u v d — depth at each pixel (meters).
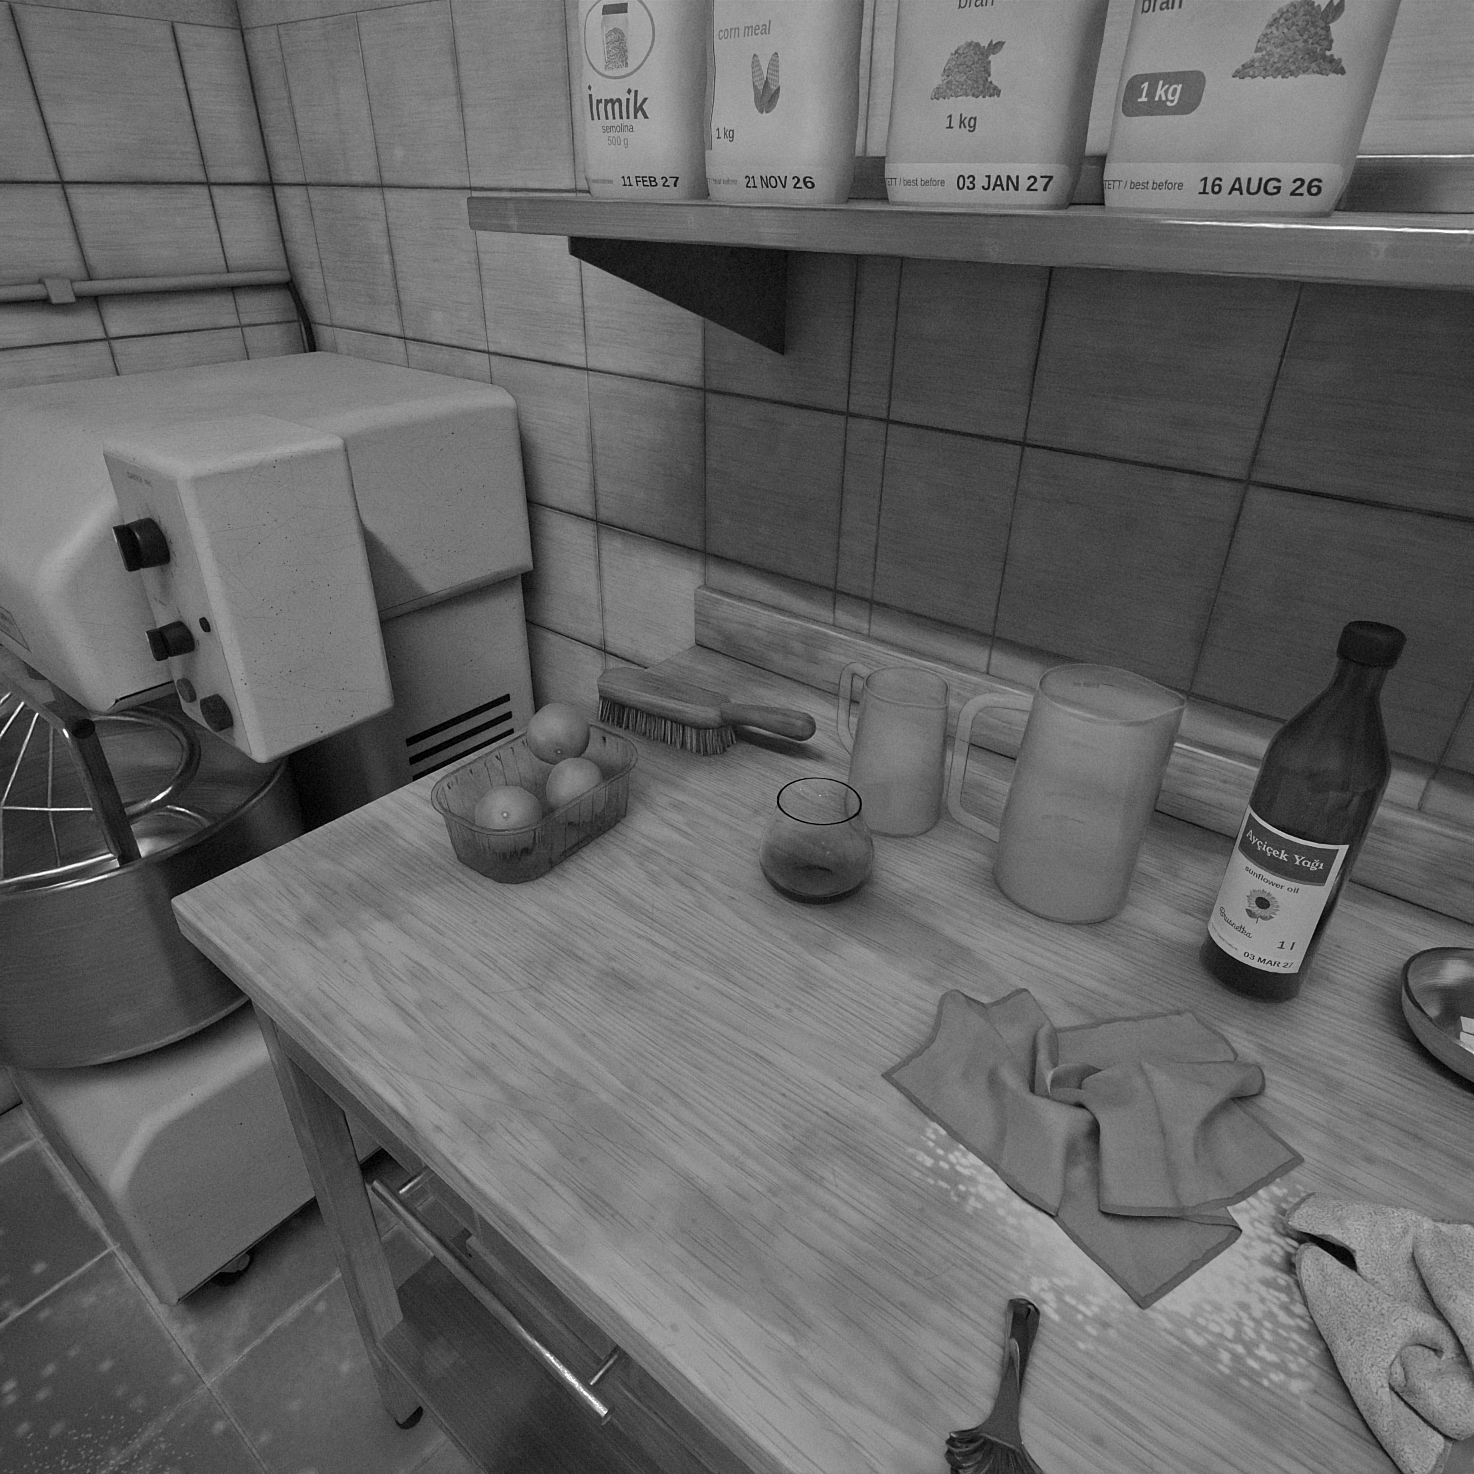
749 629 1.197
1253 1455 0.466
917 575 1.042
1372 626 0.616
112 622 0.960
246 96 1.452
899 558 1.048
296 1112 0.940
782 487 1.111
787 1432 0.472
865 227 0.586
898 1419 0.478
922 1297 0.530
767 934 0.785
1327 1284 0.507
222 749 1.452
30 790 1.380
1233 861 0.707
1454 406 0.699
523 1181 0.589
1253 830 0.680
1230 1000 0.727
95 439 0.992
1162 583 0.880
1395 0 0.477
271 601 0.906
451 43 1.173
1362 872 0.842
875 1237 0.560
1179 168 0.535
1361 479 0.752
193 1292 1.399
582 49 0.775
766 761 1.018
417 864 0.859
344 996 0.720
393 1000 0.717
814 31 0.640
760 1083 0.655
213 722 0.942
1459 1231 0.563
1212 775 0.894
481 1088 0.649
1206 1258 0.550
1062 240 0.519
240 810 1.138
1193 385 0.802
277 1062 0.912
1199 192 0.534
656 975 0.743
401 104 1.267
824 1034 0.693
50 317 1.353
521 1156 0.604
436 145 1.256
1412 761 0.805
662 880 0.844
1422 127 0.654
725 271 0.928
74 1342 1.337
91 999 1.089
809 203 0.693
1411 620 0.767
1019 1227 0.567
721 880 0.844
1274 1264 0.549
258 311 1.563
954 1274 0.542
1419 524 0.740
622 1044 0.683
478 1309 1.168
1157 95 0.529
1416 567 0.751
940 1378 0.495
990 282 0.874
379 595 1.186
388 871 0.850
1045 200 0.614
